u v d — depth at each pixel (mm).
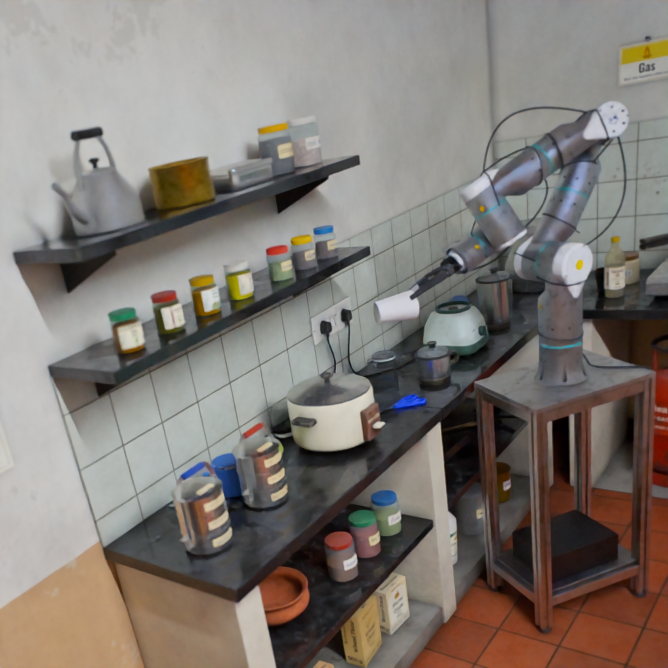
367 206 2779
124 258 1948
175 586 1900
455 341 2754
